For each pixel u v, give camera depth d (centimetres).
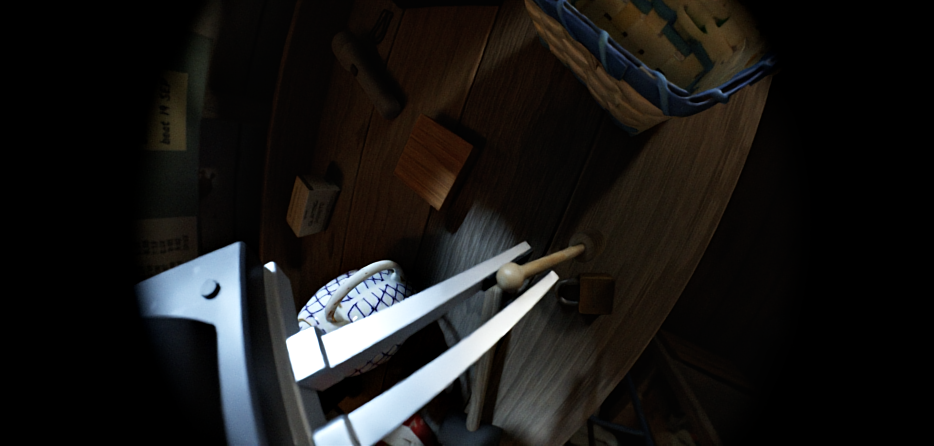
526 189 24.0
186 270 5.3
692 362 67.4
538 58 21.6
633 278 20.7
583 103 20.7
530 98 22.6
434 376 6.7
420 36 26.6
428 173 25.7
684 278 18.7
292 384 5.5
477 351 7.5
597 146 20.7
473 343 7.7
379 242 33.1
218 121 27.3
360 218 34.2
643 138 18.9
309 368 5.8
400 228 31.2
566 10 10.0
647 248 19.9
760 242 69.7
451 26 24.8
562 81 21.1
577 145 21.4
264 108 27.9
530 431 27.2
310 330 6.5
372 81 26.7
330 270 39.1
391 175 30.8
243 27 24.6
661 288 19.7
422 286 30.9
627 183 20.0
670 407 52.2
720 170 16.4
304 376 5.6
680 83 16.4
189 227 22.7
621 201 20.4
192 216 22.7
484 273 9.8
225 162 30.7
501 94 23.7
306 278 43.3
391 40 28.3
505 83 23.3
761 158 66.3
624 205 20.4
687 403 44.7
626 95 11.8
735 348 76.4
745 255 72.9
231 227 35.3
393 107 27.1
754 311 72.2
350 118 32.8
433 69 26.5
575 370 24.0
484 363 25.2
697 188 17.4
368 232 33.8
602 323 22.3
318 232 39.3
